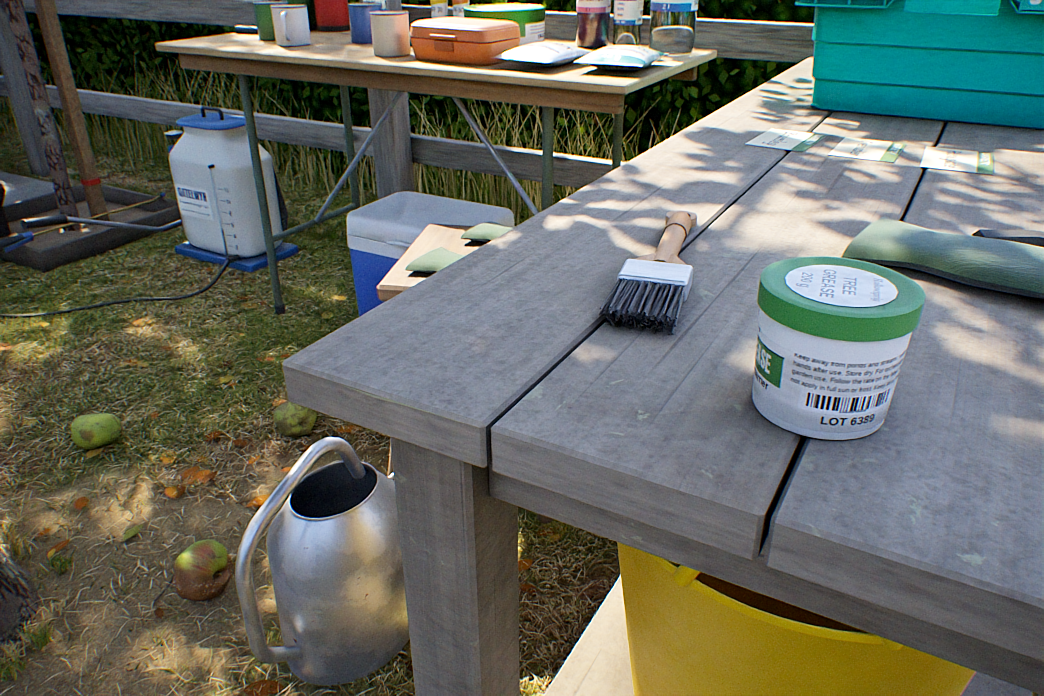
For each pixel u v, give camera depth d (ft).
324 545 3.465
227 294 7.870
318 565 3.448
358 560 3.511
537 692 3.714
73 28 13.444
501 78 4.999
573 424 1.445
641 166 3.021
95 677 3.833
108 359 6.682
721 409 1.489
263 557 4.563
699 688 2.330
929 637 1.458
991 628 1.111
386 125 8.121
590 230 2.380
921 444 1.387
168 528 4.788
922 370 1.619
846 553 1.177
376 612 3.697
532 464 1.426
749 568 1.597
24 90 11.065
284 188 10.999
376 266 6.530
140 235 9.181
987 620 1.110
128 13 9.740
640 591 2.402
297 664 3.744
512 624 2.214
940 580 1.120
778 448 1.376
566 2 9.997
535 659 3.918
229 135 7.966
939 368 1.626
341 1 6.979
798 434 1.421
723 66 8.968
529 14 5.860
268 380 6.320
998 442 1.391
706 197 2.669
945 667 2.065
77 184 11.189
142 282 8.061
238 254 8.360
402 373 1.616
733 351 1.693
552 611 4.155
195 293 7.769
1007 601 1.084
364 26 6.234
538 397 1.529
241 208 8.096
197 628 4.100
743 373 1.609
